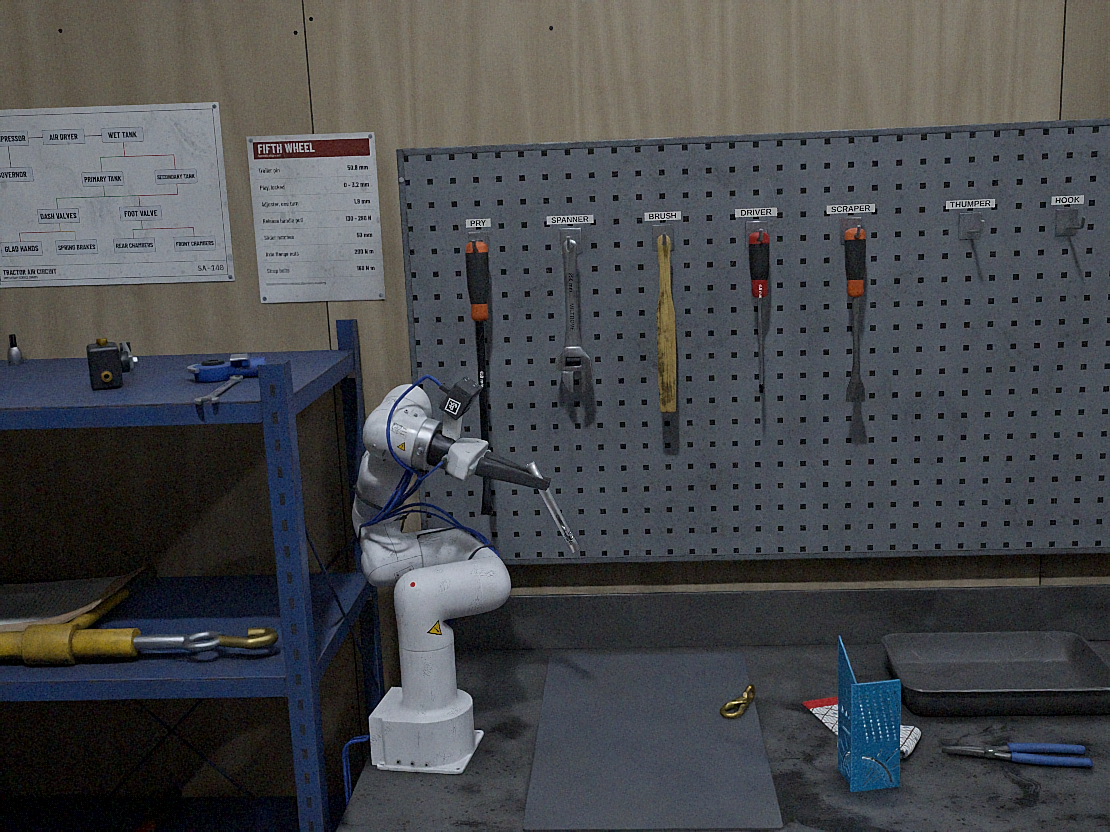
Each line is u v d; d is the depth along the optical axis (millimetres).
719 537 2139
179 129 2080
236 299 2138
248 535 2227
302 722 1773
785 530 2130
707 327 2064
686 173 2014
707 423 2098
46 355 2177
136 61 2062
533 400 2106
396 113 2057
